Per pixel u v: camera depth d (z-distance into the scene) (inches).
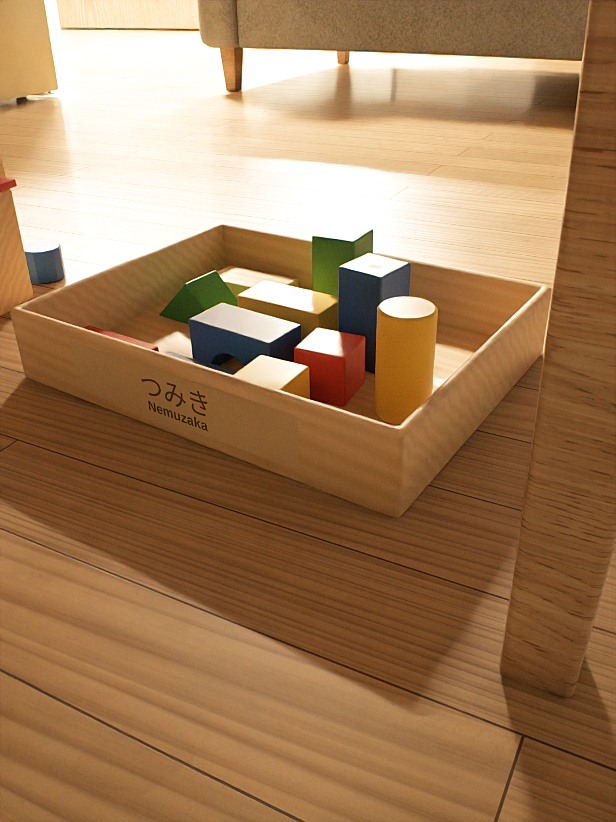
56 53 120.76
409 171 46.44
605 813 11.26
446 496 18.14
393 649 14.12
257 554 16.47
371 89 77.62
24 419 21.55
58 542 16.90
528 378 23.19
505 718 12.76
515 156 49.77
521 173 45.71
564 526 11.32
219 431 19.50
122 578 15.87
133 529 17.26
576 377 10.09
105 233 36.56
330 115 64.31
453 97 72.28
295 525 17.30
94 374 21.49
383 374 19.79
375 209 39.33
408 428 16.47
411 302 19.61
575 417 10.38
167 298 27.98
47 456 19.89
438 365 23.34
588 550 11.32
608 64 8.16
